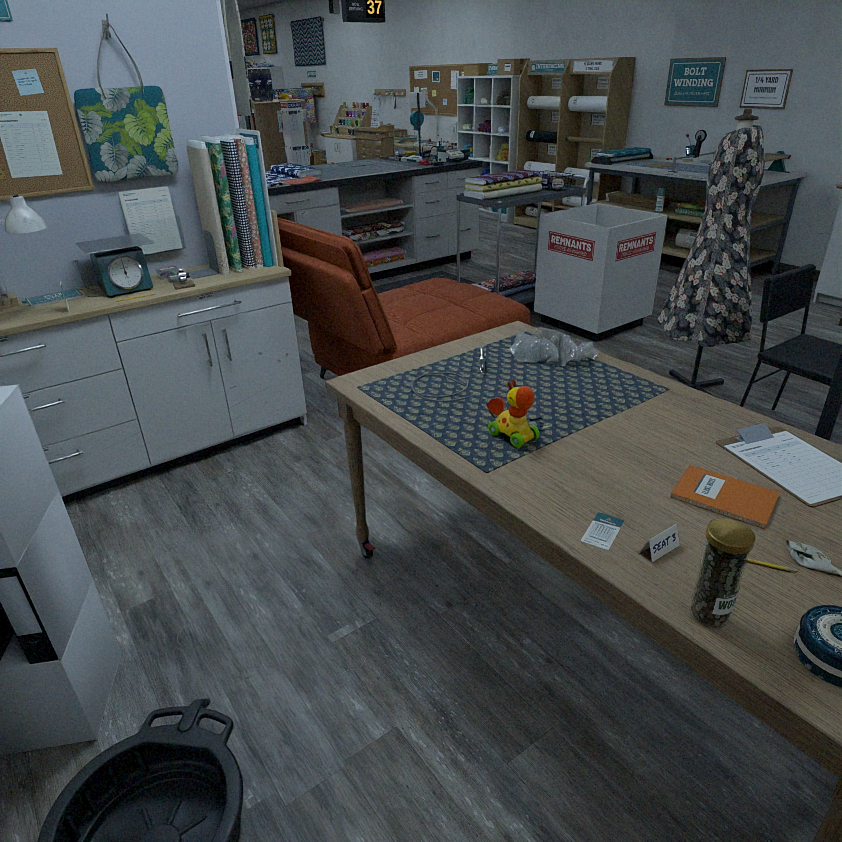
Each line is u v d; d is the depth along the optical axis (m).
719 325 3.213
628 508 1.463
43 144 2.519
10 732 1.733
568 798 1.626
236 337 2.946
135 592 2.325
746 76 5.272
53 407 2.585
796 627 1.141
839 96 4.791
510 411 1.689
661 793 1.630
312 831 1.572
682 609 1.188
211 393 2.980
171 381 2.841
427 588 2.304
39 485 1.640
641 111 6.157
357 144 9.712
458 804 1.621
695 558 1.309
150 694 1.937
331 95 10.618
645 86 6.042
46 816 1.468
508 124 7.501
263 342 3.039
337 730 1.814
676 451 1.671
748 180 2.950
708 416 1.832
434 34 8.160
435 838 1.550
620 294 4.210
